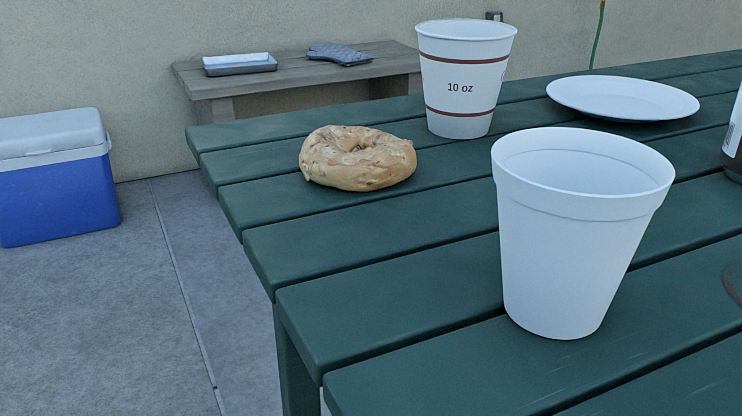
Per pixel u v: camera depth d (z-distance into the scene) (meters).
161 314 1.481
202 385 1.263
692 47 3.236
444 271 0.345
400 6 2.368
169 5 1.994
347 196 0.433
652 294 0.324
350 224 0.395
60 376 1.284
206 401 1.222
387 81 2.247
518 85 0.695
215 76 1.890
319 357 0.280
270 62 2.032
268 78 1.873
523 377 0.268
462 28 0.558
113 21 1.940
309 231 0.387
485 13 2.556
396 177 0.439
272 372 1.299
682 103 0.593
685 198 0.430
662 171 0.268
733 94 0.667
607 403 0.254
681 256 0.359
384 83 2.274
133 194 2.089
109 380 1.274
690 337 0.292
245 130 0.557
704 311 0.311
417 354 0.282
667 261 0.354
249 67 1.908
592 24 2.848
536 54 2.777
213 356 1.344
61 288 1.579
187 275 1.636
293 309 0.313
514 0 2.592
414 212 0.410
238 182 0.462
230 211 0.415
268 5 2.139
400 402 0.255
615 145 0.296
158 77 2.080
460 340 0.291
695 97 0.663
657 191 0.240
